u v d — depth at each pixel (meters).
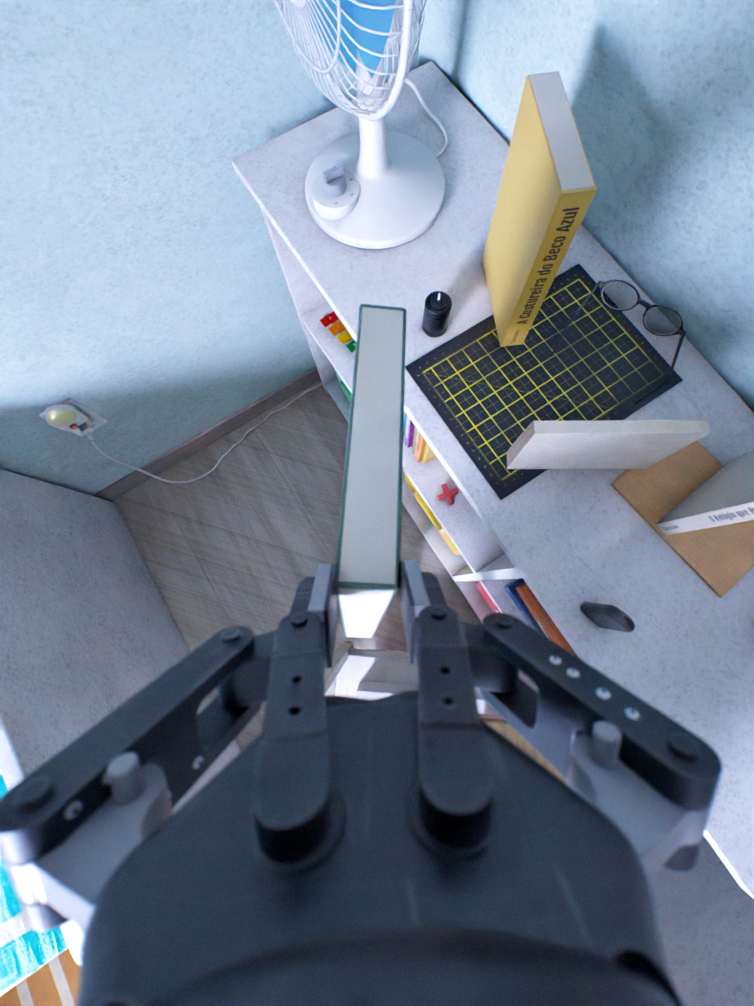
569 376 0.533
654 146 0.465
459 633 0.112
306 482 1.314
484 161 0.617
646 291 0.571
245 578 1.248
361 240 0.570
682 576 0.477
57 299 0.701
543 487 0.503
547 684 0.097
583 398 0.526
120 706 0.089
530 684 0.790
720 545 0.480
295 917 0.054
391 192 0.565
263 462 1.330
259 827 0.059
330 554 1.262
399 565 0.159
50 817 0.067
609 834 0.064
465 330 0.549
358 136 0.605
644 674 0.454
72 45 0.472
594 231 0.590
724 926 0.489
